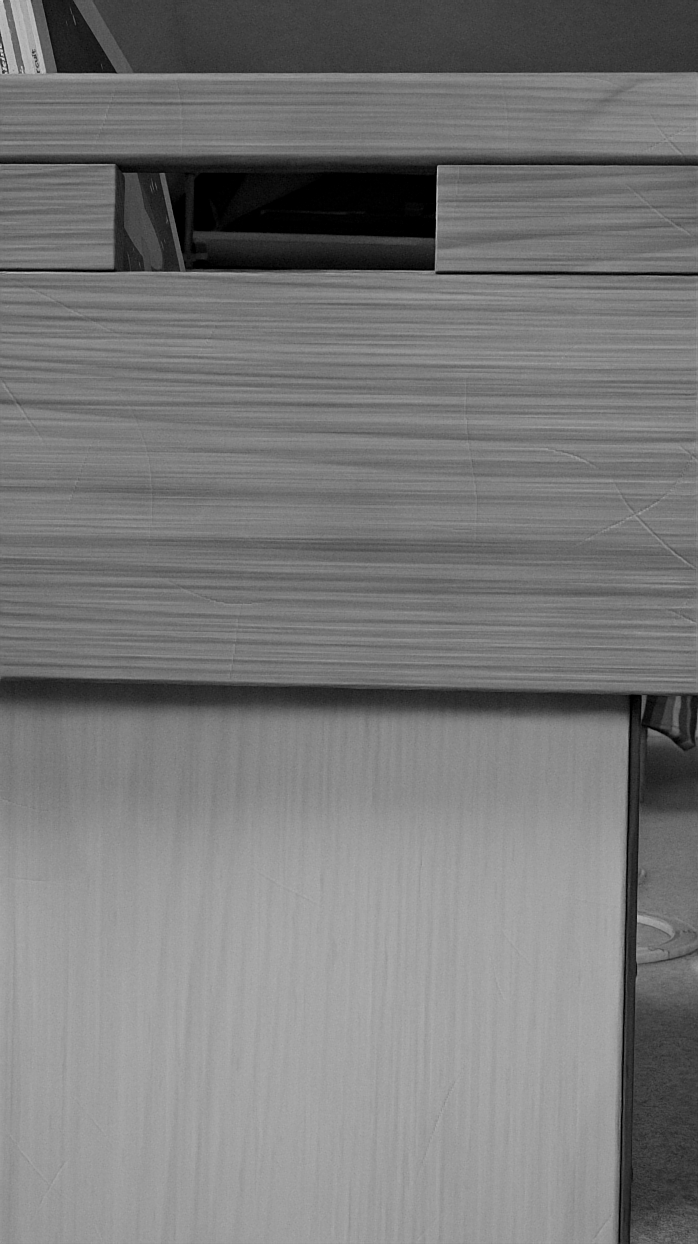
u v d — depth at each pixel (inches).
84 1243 23.97
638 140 22.30
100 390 22.80
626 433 22.33
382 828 23.57
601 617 22.37
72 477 22.84
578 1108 23.36
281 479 22.65
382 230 252.19
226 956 23.77
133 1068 23.90
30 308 22.86
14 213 22.87
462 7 193.82
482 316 22.45
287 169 22.90
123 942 23.90
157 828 23.85
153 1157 23.88
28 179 22.85
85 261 22.81
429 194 269.38
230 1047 23.78
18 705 24.01
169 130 22.72
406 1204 23.57
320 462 22.61
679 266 22.27
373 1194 23.61
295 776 23.67
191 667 22.74
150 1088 23.88
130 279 22.77
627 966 23.30
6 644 22.91
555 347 22.39
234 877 23.76
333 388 22.59
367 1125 23.62
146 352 22.76
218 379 22.70
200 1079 23.82
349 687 22.64
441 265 22.48
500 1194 23.46
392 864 23.56
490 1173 23.47
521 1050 23.42
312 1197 23.69
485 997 23.46
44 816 23.99
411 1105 23.56
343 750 23.61
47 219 22.84
